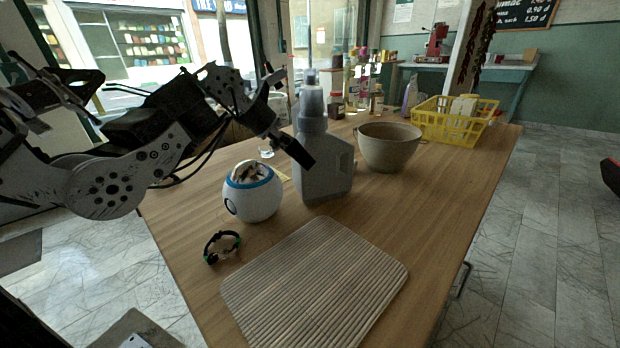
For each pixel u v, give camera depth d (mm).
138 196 226
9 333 283
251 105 350
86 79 493
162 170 245
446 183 540
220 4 4931
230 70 327
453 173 580
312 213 461
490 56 2876
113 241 1490
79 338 985
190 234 421
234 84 331
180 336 978
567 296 1068
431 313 283
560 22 2564
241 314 287
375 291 308
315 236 401
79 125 1666
